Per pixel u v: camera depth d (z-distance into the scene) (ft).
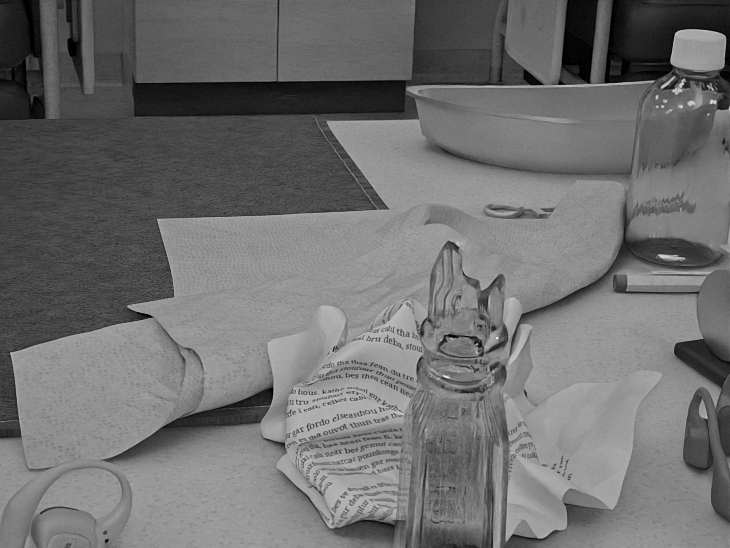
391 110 13.711
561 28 10.444
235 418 2.083
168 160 3.280
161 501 1.874
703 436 1.982
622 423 1.906
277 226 2.868
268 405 2.117
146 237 2.786
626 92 3.649
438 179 3.276
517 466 1.873
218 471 1.956
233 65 12.986
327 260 2.681
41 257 2.656
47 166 3.192
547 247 2.815
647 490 1.956
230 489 1.911
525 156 3.344
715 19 10.259
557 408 2.056
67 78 14.155
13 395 2.113
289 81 13.386
